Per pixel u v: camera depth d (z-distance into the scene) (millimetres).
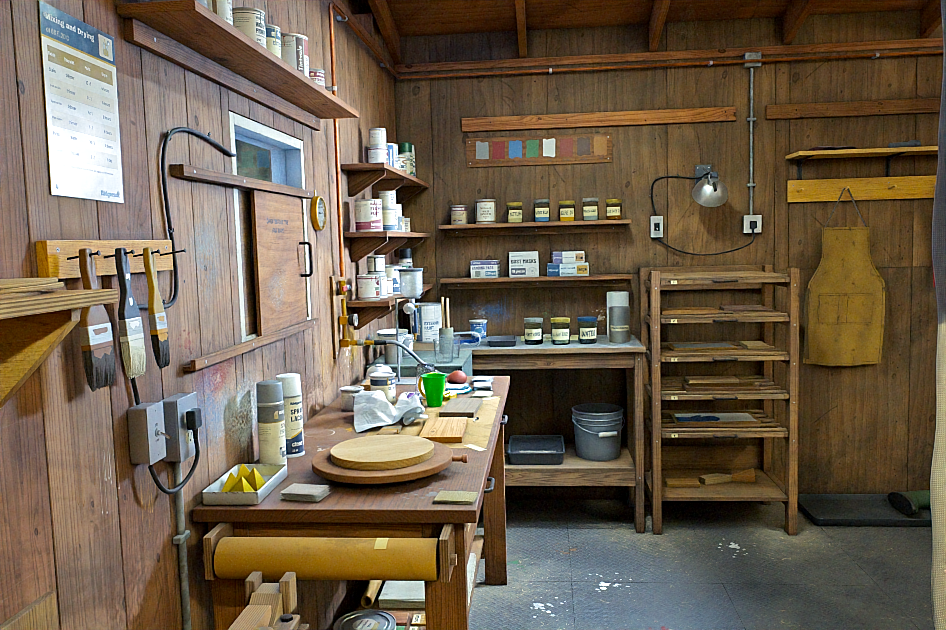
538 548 3582
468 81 4081
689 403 4134
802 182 3960
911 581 3140
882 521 3722
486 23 3964
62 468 1242
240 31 1622
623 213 4073
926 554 3397
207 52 1720
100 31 1368
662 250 4073
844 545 3519
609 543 3618
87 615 1301
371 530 1664
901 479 4072
